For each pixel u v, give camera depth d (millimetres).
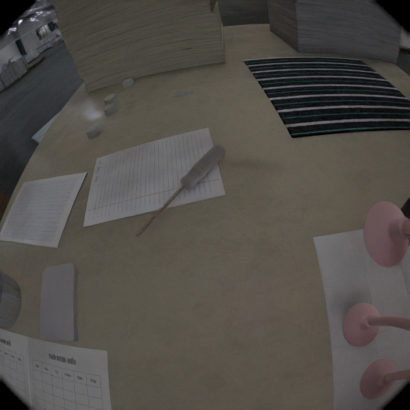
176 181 390
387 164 341
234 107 492
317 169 361
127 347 255
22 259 360
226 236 323
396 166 335
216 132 450
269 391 200
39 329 276
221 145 426
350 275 258
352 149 373
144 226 333
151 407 204
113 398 212
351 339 208
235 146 419
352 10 472
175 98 559
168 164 416
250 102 496
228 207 349
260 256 299
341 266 267
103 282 312
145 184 399
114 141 499
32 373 229
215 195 361
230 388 211
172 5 489
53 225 386
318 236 298
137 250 334
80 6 452
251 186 363
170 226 347
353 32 546
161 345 252
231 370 224
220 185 370
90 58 620
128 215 368
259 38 791
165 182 393
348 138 390
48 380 224
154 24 543
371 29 514
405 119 398
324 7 493
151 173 411
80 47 588
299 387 195
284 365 216
